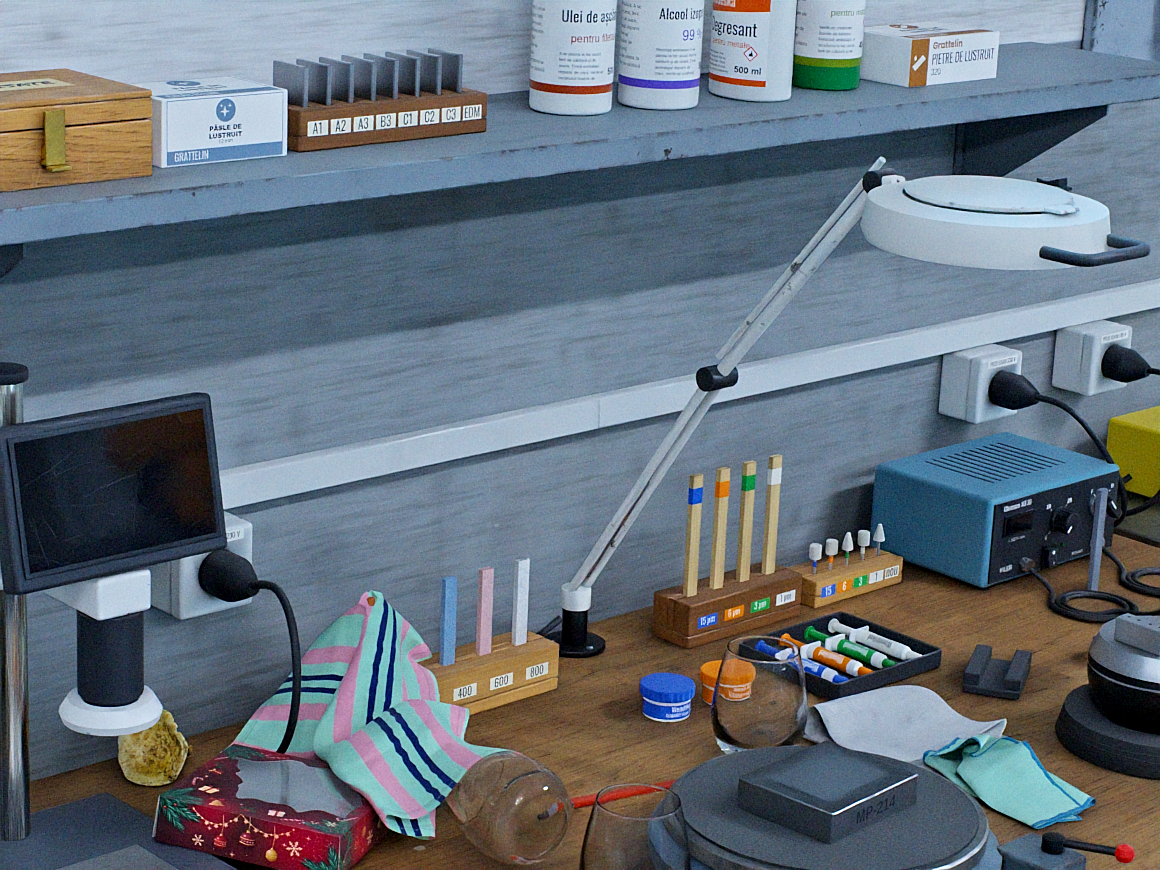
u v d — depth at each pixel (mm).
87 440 1765
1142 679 2217
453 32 2253
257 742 2185
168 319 2120
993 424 2919
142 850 1952
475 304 2345
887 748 2233
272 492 2213
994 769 2155
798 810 1956
